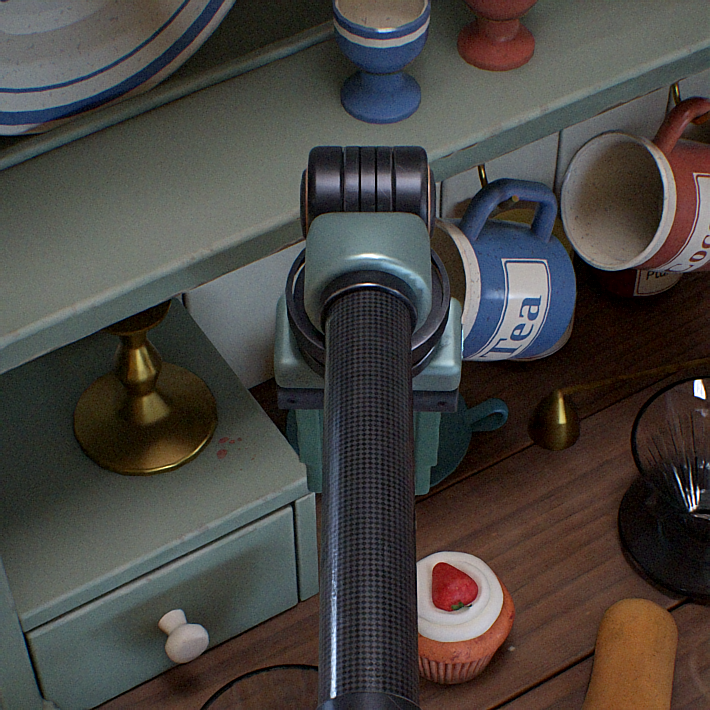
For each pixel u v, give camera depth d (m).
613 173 1.076
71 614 0.995
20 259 0.847
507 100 0.918
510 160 1.211
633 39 0.950
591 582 1.133
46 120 0.899
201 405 1.053
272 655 1.099
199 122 0.907
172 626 1.041
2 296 0.832
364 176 0.678
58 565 0.993
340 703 0.533
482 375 1.239
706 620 1.115
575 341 1.259
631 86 0.939
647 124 1.268
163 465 1.030
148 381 1.012
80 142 0.899
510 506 1.170
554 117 0.922
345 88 0.914
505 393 1.229
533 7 0.967
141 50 0.906
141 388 1.017
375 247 0.649
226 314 1.161
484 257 0.970
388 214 0.669
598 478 1.184
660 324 1.269
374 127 0.905
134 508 1.017
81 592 0.986
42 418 1.058
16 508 1.017
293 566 1.084
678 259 1.041
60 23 0.887
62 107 0.900
